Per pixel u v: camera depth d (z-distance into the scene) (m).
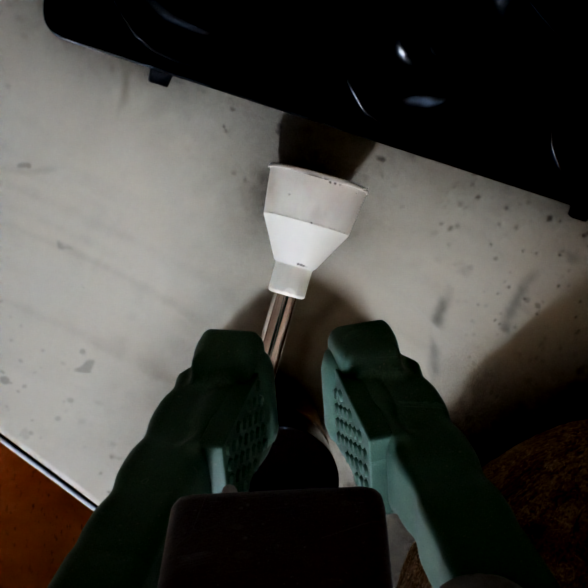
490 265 0.385
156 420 0.244
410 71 0.347
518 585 0.187
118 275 0.362
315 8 0.319
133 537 0.209
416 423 0.237
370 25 0.339
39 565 0.970
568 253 0.389
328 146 0.357
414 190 0.368
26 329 0.364
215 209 0.359
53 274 0.358
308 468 0.358
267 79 0.325
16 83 0.331
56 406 0.377
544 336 0.401
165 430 0.241
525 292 0.392
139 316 0.369
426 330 0.391
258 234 0.365
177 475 0.226
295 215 0.331
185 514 0.158
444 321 0.391
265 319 0.378
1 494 1.078
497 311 0.393
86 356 0.371
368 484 0.237
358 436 0.237
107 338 0.370
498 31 0.346
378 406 0.240
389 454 0.231
